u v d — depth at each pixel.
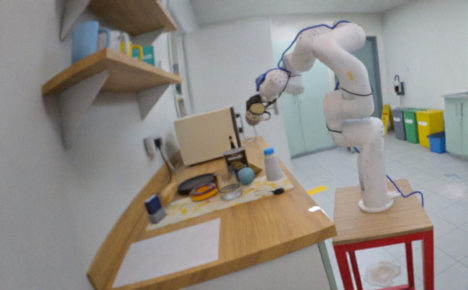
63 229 0.206
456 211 2.296
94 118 0.418
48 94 0.167
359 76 0.697
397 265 1.693
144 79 0.586
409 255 1.250
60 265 0.159
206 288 0.429
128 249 0.447
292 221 0.590
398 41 4.877
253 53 2.495
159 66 1.157
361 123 0.822
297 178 3.450
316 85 4.255
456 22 3.598
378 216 0.862
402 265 1.689
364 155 0.841
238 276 0.467
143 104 0.811
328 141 4.617
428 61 4.354
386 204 0.917
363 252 1.858
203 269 0.417
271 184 0.821
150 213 0.563
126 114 0.666
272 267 0.509
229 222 0.595
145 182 0.774
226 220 0.605
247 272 0.478
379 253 1.834
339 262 0.768
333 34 0.659
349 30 0.688
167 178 1.007
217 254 0.464
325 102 0.767
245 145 1.505
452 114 3.427
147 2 0.498
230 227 0.571
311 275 0.568
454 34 3.706
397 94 5.163
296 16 4.197
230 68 2.411
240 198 0.728
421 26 4.237
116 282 0.323
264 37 2.506
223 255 0.462
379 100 5.655
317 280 0.580
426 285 0.858
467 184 2.812
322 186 3.113
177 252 0.460
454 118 3.416
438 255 1.751
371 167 0.852
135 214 0.597
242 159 0.856
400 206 0.915
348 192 1.063
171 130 1.321
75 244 0.240
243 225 0.579
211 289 0.435
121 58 0.318
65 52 0.215
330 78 4.876
